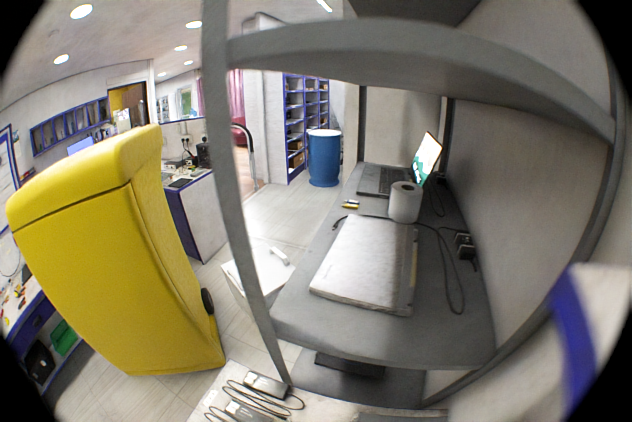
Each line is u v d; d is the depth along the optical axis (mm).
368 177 930
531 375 114
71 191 376
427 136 867
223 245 2074
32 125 935
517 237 306
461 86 236
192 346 841
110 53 1664
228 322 1331
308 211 2646
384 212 711
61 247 390
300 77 3133
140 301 630
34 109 872
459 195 749
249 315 1340
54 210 346
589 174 101
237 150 5251
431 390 439
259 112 2848
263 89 2707
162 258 695
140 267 589
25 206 243
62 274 407
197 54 3891
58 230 371
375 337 337
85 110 1883
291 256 1966
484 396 196
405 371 575
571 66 83
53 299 382
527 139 279
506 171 381
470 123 640
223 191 227
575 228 131
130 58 2357
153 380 794
